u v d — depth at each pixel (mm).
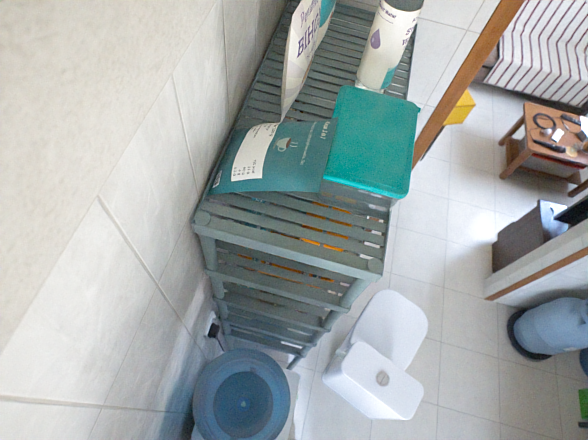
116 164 412
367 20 1134
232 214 748
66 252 365
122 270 500
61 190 333
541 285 2312
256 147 728
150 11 396
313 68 977
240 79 828
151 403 827
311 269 980
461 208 3031
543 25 3427
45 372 385
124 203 455
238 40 734
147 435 869
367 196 804
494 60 3343
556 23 3394
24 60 257
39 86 276
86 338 452
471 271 2770
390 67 863
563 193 3225
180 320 882
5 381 328
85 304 428
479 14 1070
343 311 956
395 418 1554
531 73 3357
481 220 2997
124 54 371
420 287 2665
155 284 643
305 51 753
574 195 3178
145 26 395
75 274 391
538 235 2366
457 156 3293
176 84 509
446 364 2429
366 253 740
